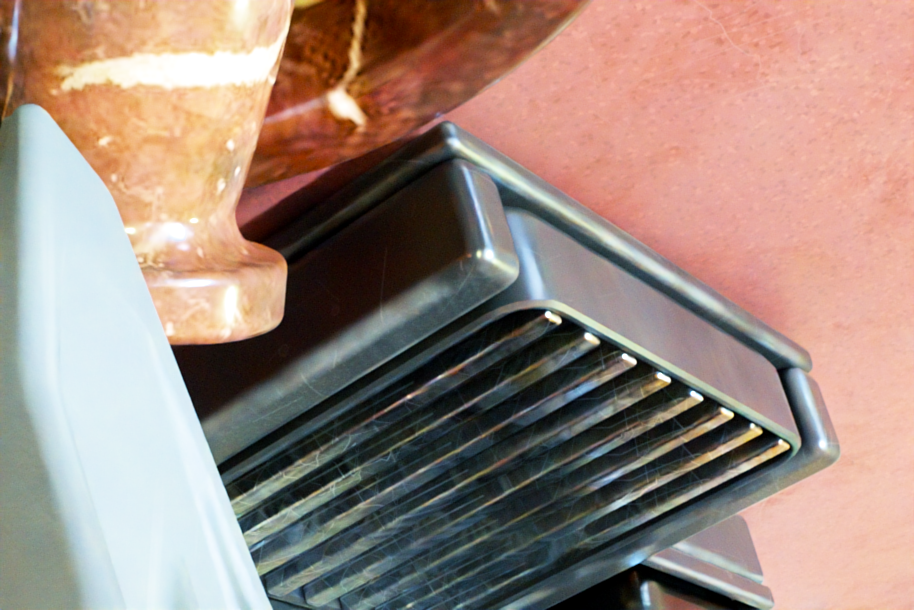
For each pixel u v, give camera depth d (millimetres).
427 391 400
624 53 372
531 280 379
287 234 393
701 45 375
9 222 132
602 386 426
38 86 181
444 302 369
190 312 185
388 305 372
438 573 505
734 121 403
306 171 219
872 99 405
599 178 412
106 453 135
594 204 422
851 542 655
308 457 417
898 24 382
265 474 424
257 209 395
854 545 659
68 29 177
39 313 127
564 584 523
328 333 380
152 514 140
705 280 464
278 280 195
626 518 489
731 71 385
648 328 415
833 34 380
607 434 442
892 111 411
